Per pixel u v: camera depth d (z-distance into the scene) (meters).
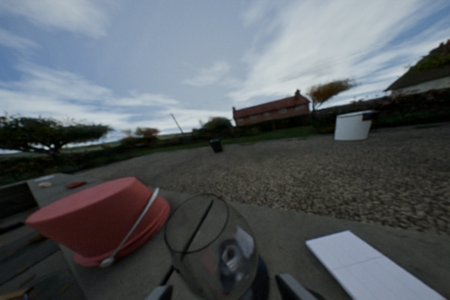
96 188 0.235
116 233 0.184
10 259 0.602
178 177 1.286
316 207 0.534
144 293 0.139
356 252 0.136
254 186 0.815
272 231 0.191
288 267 0.141
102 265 0.167
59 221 0.148
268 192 0.715
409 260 0.129
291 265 0.142
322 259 0.135
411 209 0.446
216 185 0.932
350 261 0.129
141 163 2.756
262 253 0.161
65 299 0.391
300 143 1.962
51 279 0.464
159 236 0.220
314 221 0.196
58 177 1.172
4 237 0.804
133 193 0.220
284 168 1.037
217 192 0.820
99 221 0.171
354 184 0.652
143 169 2.031
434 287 0.108
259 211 0.240
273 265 0.145
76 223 0.156
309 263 0.141
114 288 0.149
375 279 0.113
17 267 0.547
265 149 1.961
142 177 1.534
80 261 0.173
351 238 0.152
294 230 0.186
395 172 0.698
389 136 1.476
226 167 1.349
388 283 0.109
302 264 0.141
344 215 0.469
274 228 0.196
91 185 0.663
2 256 0.632
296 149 1.618
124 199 0.201
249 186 0.827
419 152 0.902
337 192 0.610
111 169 2.627
